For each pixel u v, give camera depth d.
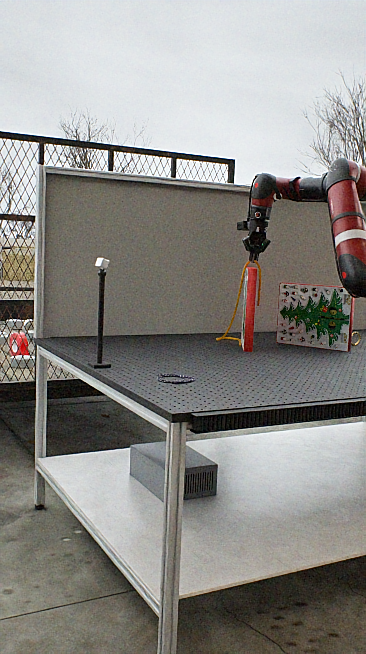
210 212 3.024
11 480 3.097
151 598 1.723
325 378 2.101
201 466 2.368
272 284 3.237
